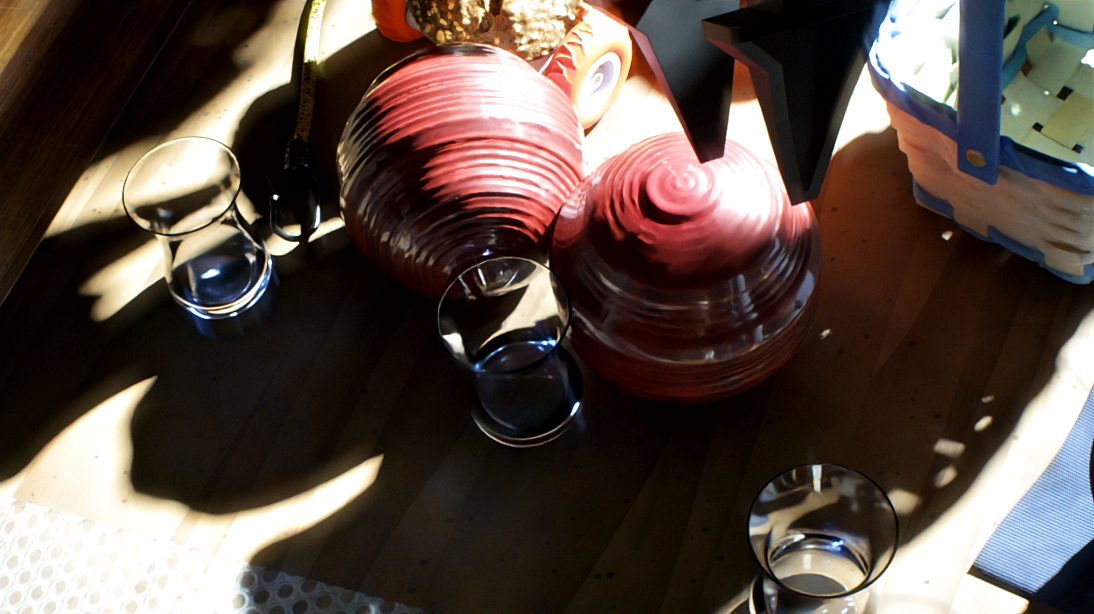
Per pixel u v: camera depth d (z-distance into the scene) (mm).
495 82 774
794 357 809
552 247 765
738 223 711
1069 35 859
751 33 536
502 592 774
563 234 760
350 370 850
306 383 851
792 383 802
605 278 730
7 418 873
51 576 821
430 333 853
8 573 826
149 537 822
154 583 809
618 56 874
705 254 709
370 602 784
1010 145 710
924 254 824
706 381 741
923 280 817
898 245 830
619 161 745
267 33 979
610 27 858
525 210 769
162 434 851
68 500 841
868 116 873
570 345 835
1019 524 743
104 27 2234
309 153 916
